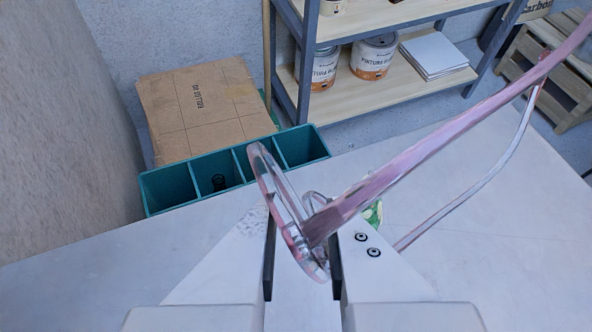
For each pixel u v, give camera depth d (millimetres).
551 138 1584
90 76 887
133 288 262
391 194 316
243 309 78
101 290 260
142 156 1383
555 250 298
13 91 412
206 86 1203
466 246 295
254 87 1238
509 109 378
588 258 296
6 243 300
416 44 1584
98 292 259
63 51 703
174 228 288
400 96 1469
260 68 1497
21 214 339
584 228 310
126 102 1365
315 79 1395
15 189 343
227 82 1218
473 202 317
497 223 307
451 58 1548
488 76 1770
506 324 265
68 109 605
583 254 297
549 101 1580
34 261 268
